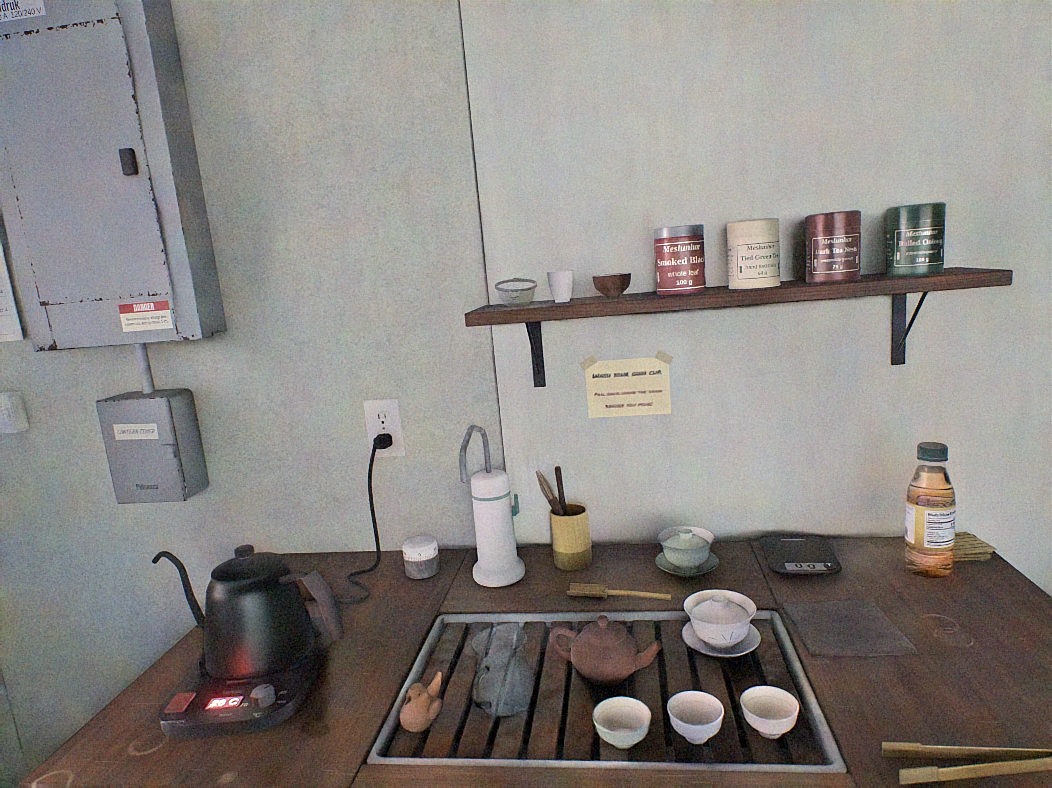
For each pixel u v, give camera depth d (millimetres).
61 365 1407
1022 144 1097
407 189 1241
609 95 1164
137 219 1217
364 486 1371
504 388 1292
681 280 1084
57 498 1473
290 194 1271
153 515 1450
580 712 840
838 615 978
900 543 1189
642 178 1184
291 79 1229
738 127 1147
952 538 1049
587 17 1144
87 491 1459
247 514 1419
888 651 885
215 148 1272
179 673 989
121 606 1508
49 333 1293
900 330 1171
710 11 1118
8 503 1492
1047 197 1107
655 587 1113
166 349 1368
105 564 1491
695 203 1180
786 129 1138
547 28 1155
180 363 1370
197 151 1278
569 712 842
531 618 1064
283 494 1399
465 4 1165
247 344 1343
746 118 1143
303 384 1344
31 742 1620
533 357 1229
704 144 1159
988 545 1109
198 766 794
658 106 1157
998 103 1090
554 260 1232
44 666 1569
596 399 1271
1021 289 1140
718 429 1254
